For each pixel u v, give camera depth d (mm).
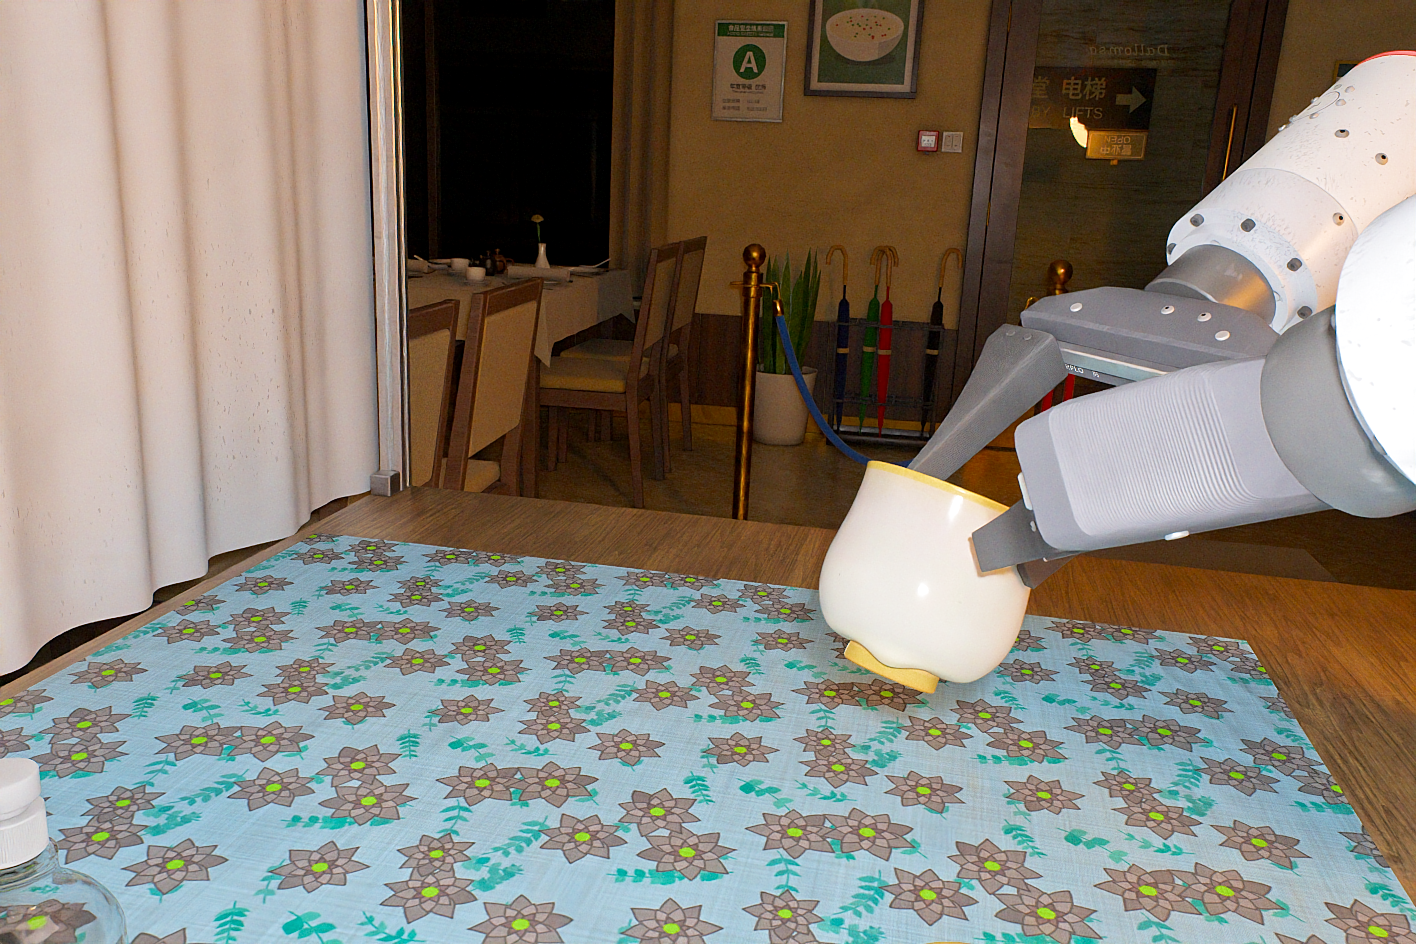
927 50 5078
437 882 691
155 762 813
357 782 796
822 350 5456
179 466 1130
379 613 1091
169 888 677
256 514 1265
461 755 837
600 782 809
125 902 663
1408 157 552
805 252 5374
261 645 1010
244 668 964
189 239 1126
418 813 762
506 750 847
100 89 969
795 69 5196
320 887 682
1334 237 537
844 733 896
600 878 701
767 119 5260
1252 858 756
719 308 5509
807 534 1392
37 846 466
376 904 668
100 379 1009
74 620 1034
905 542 477
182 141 1101
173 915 653
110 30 1005
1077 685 1002
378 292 1440
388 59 1369
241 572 1185
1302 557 3938
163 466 1118
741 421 3585
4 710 879
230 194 1174
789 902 686
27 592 959
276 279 1238
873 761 855
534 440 4115
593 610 1120
